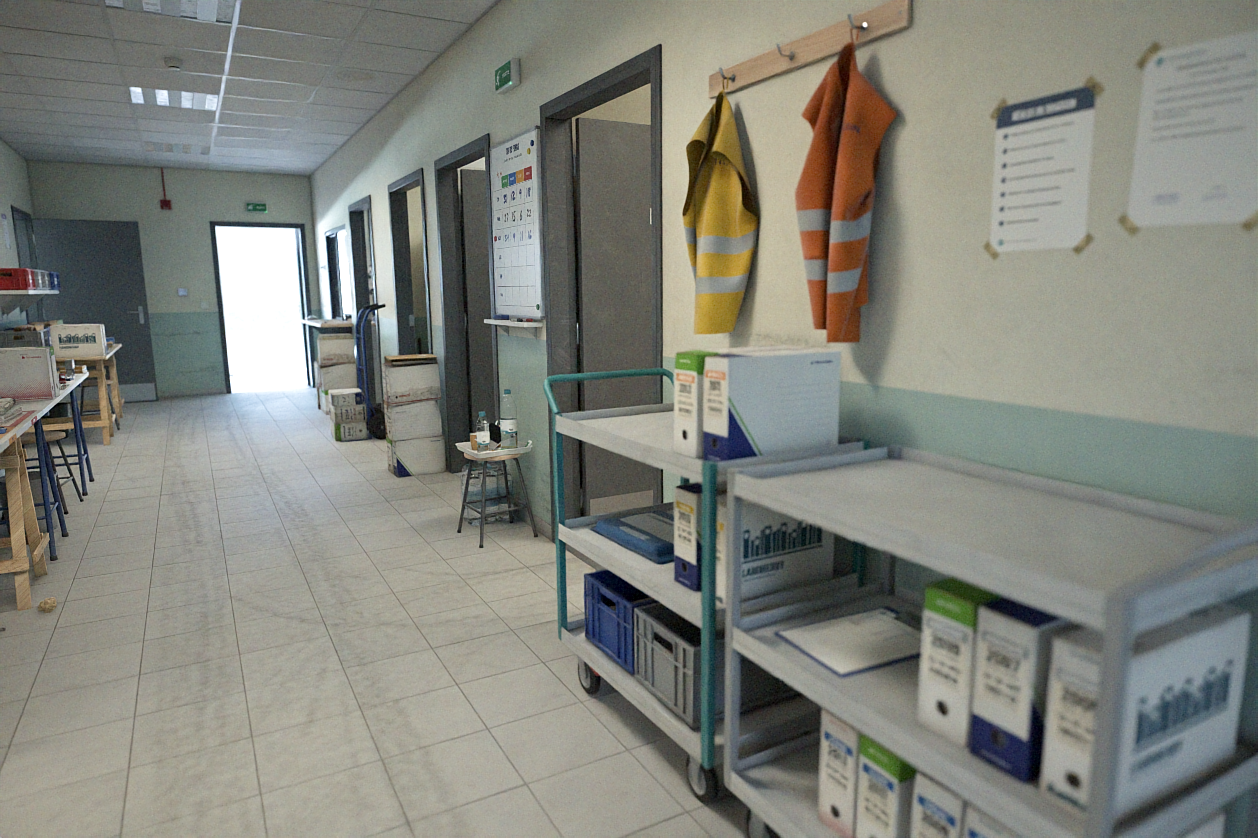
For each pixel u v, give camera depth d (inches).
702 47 99.86
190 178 369.84
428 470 216.59
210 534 164.98
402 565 145.46
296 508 184.03
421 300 282.09
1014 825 44.87
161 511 182.56
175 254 371.31
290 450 250.50
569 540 95.33
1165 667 43.90
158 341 373.03
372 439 267.62
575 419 97.74
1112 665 39.03
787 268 89.69
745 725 79.20
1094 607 39.60
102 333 261.19
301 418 312.56
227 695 99.43
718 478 69.24
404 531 165.81
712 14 97.44
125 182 357.84
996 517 55.88
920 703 54.17
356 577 139.61
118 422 299.88
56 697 99.24
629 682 88.02
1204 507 54.42
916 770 57.47
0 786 81.47
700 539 77.29
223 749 87.67
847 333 79.75
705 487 69.16
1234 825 54.61
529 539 159.79
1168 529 52.81
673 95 106.53
